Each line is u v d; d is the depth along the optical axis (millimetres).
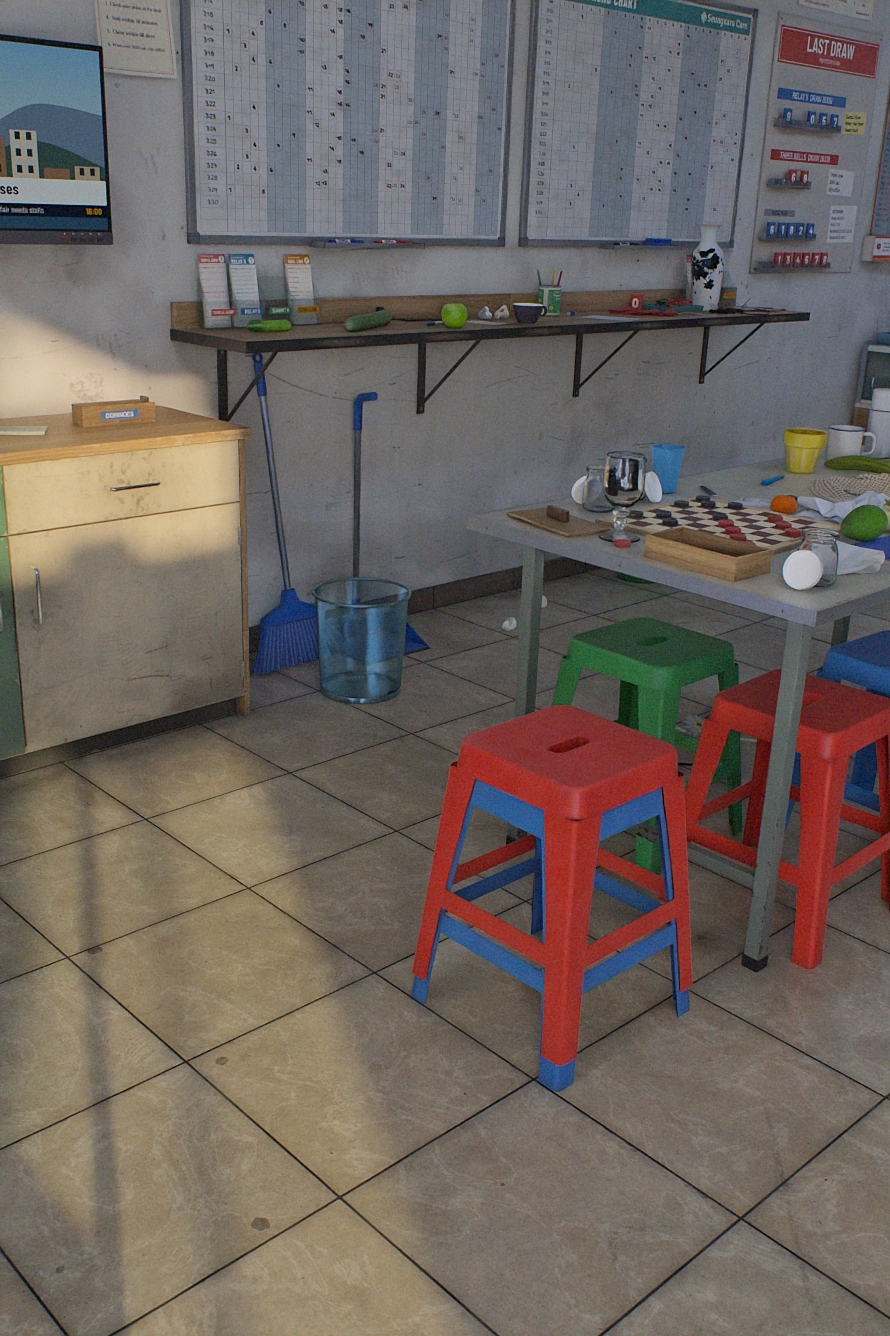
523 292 4360
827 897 2401
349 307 3857
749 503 2768
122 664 3170
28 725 3039
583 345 4639
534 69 4095
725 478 3024
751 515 2615
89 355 3350
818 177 5326
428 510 4336
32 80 2930
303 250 3712
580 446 4780
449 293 4136
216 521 3244
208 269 3491
